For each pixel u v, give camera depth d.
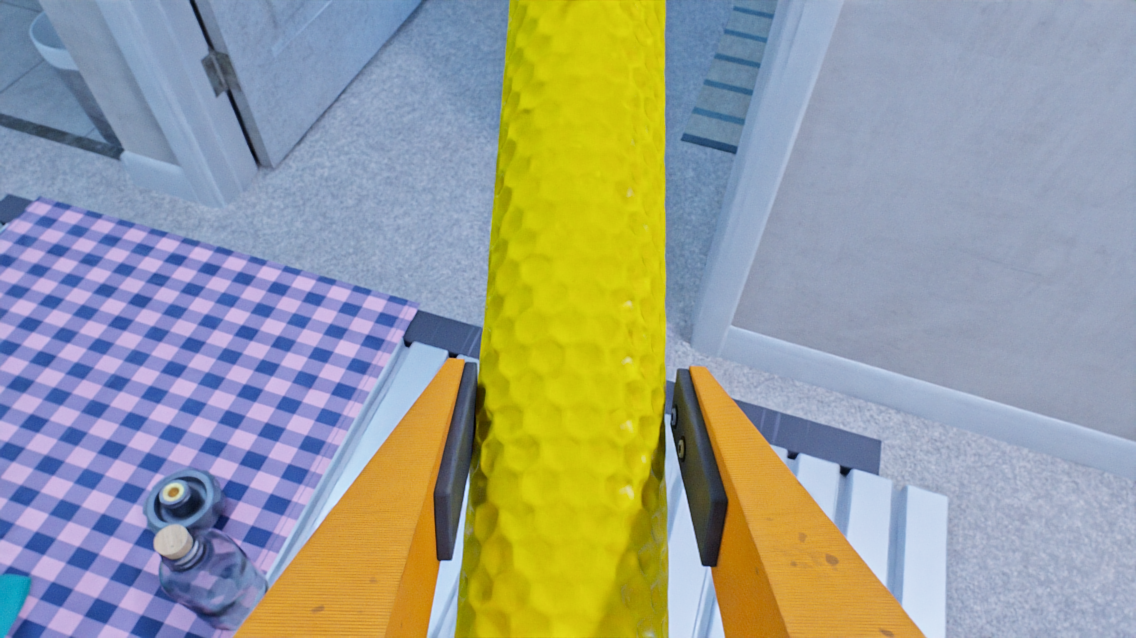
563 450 0.102
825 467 0.512
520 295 0.112
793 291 1.274
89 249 0.601
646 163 0.123
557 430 0.102
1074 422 1.295
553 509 0.099
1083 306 1.099
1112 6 0.788
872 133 0.994
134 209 1.637
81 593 0.443
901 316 1.236
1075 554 1.254
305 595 0.067
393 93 1.914
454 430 0.099
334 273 1.552
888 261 1.154
